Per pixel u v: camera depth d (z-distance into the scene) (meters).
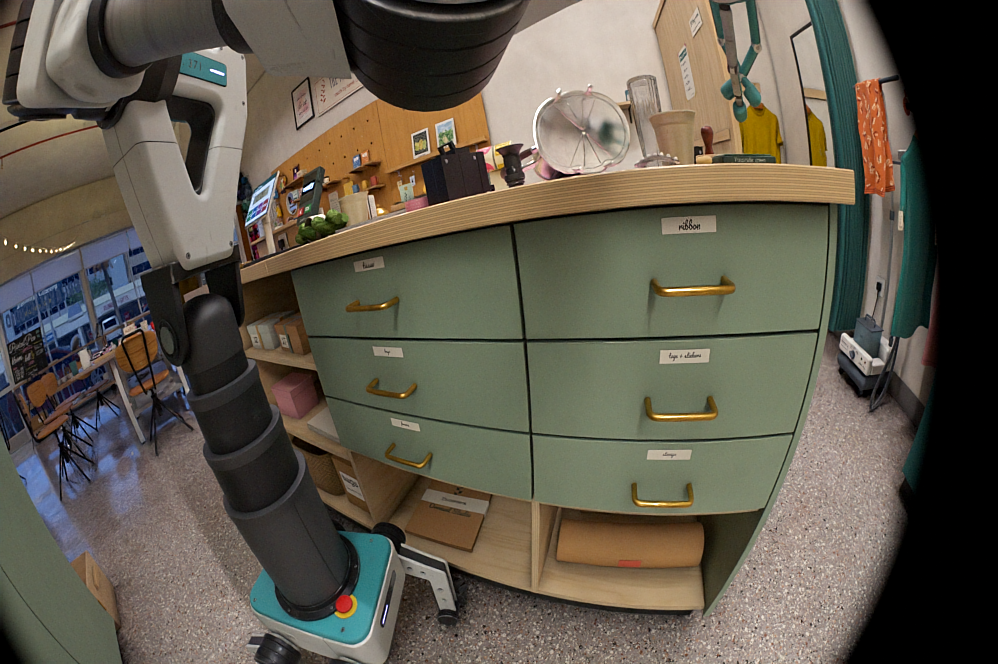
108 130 0.182
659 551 0.493
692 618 0.404
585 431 0.411
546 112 0.431
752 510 0.282
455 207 0.387
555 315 0.390
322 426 0.943
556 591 0.583
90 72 0.081
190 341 0.307
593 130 0.419
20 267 1.918
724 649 0.279
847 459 0.324
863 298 0.496
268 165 4.337
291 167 3.969
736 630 0.294
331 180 3.397
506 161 0.368
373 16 0.090
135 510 1.083
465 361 0.488
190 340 0.307
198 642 0.539
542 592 0.600
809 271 0.176
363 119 3.129
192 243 0.287
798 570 0.265
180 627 0.567
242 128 0.363
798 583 0.239
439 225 0.406
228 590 0.761
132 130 0.188
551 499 0.480
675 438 0.335
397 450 0.655
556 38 1.982
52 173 2.095
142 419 2.265
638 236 0.305
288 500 0.375
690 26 0.939
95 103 0.116
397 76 0.126
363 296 0.563
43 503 0.864
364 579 0.465
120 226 3.962
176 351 0.288
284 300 1.214
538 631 0.574
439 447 0.581
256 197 1.232
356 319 0.592
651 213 0.289
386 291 0.530
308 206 0.791
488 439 0.512
